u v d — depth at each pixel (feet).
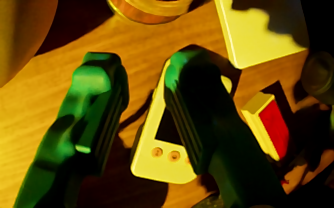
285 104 1.037
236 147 0.208
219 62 0.901
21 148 0.737
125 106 0.300
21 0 0.360
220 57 0.899
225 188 0.199
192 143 0.234
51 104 0.752
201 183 0.970
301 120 1.093
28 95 0.721
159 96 0.749
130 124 0.843
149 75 0.834
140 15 0.565
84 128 0.214
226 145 0.206
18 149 0.734
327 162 1.259
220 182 0.212
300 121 1.091
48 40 0.713
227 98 0.257
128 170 0.869
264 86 0.982
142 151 0.761
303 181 1.199
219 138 0.211
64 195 0.173
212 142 0.208
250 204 0.168
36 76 0.720
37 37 0.461
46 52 0.718
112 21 0.767
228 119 0.237
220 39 0.888
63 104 0.242
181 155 0.803
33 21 0.414
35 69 0.715
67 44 0.736
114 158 0.846
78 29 0.738
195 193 0.971
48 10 0.458
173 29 0.831
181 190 0.949
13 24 0.362
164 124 0.773
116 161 0.850
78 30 0.739
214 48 0.886
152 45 0.820
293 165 1.135
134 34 0.796
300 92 1.059
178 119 0.267
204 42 0.871
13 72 0.453
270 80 0.987
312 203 5.205
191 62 0.260
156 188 0.914
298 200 4.906
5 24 0.344
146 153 0.766
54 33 0.715
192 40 0.857
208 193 0.991
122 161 0.857
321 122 1.157
